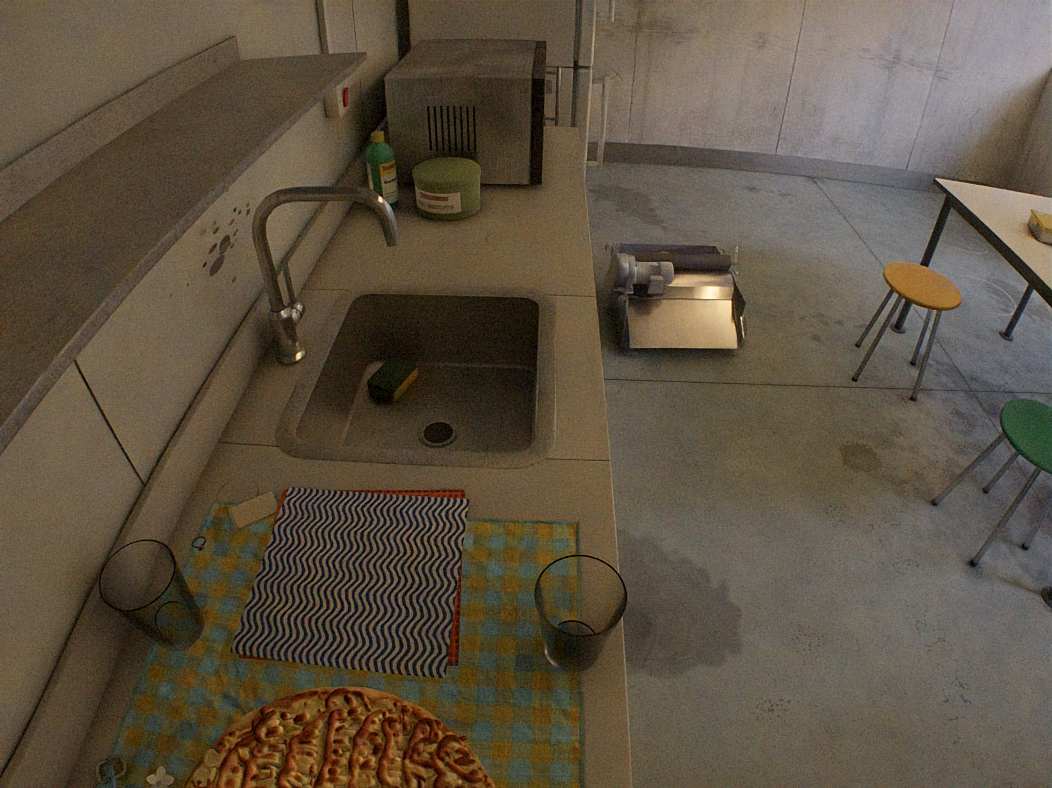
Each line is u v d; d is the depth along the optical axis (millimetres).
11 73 440
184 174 503
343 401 1134
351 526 767
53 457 542
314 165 1263
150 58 652
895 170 4014
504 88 1396
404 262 1275
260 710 566
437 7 1791
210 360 879
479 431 1150
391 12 1765
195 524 760
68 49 508
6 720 443
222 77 787
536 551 751
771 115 3840
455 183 1363
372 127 1680
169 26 679
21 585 483
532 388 1245
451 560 734
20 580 483
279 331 975
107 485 634
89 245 405
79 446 585
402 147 1497
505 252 1312
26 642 481
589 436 905
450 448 1116
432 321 1226
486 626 672
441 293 1187
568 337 1087
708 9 3424
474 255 1300
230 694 590
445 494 814
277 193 830
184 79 725
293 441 879
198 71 756
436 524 774
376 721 570
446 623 669
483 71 1421
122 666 599
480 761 556
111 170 523
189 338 817
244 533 753
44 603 513
